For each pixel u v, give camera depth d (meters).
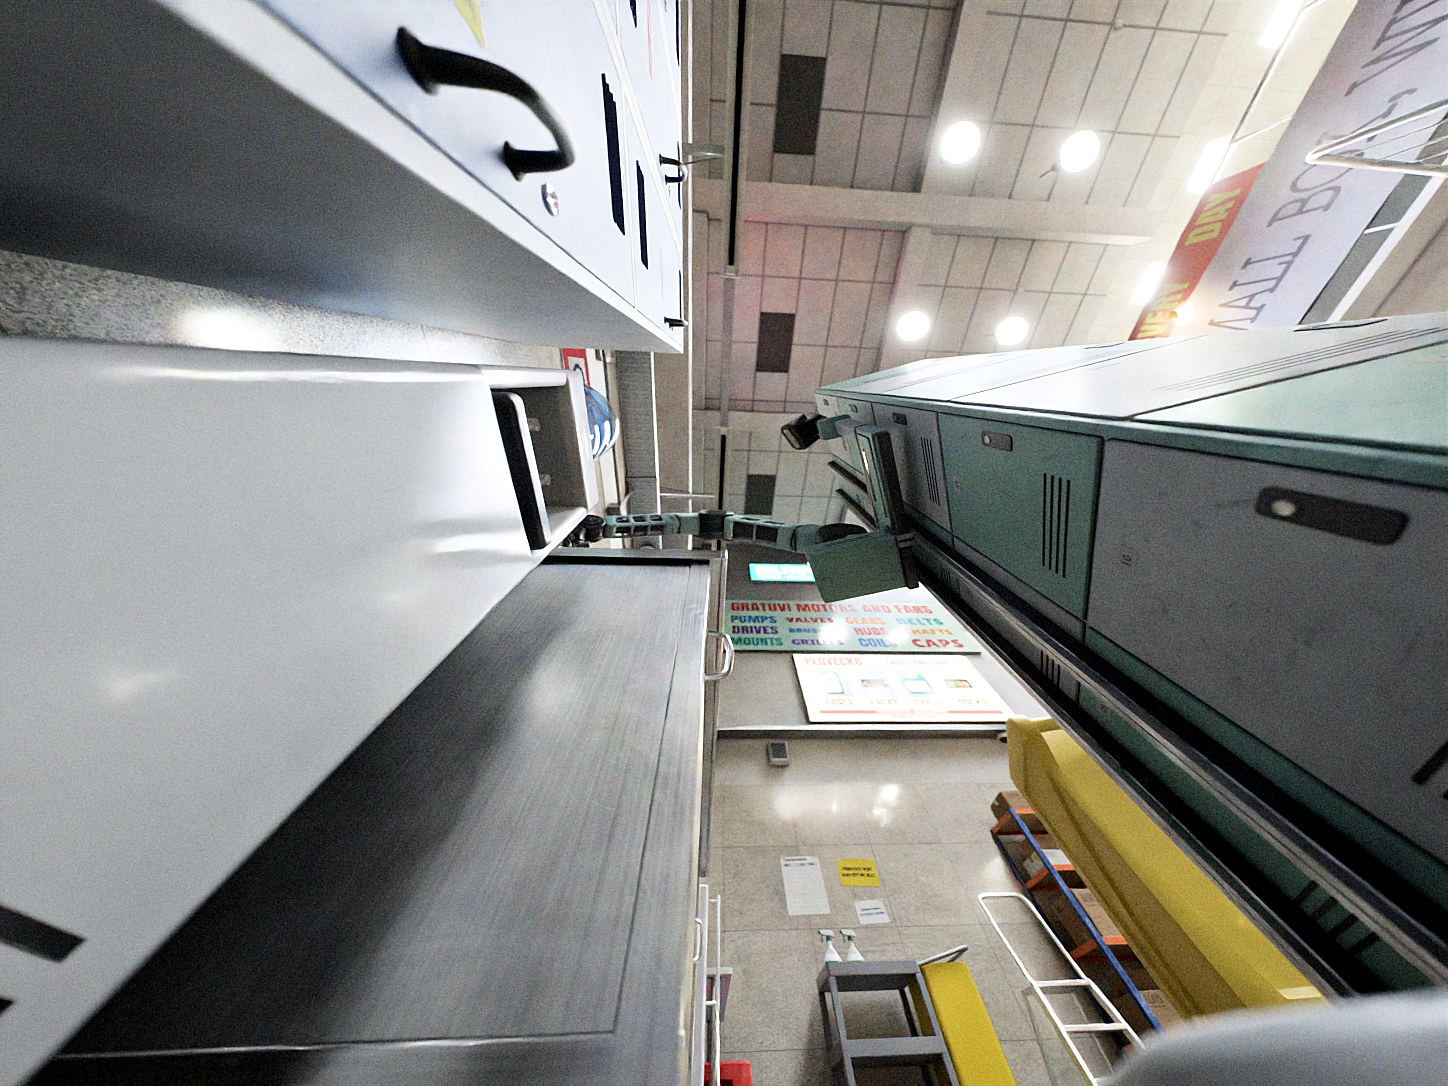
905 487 0.874
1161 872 1.305
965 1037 2.248
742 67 1.776
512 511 0.485
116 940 0.169
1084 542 0.414
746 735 4.513
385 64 0.158
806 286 7.085
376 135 0.156
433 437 0.346
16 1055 0.145
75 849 0.157
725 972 1.885
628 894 0.289
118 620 0.166
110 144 0.162
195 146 0.161
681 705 0.455
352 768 0.370
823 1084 2.327
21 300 0.368
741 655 5.916
